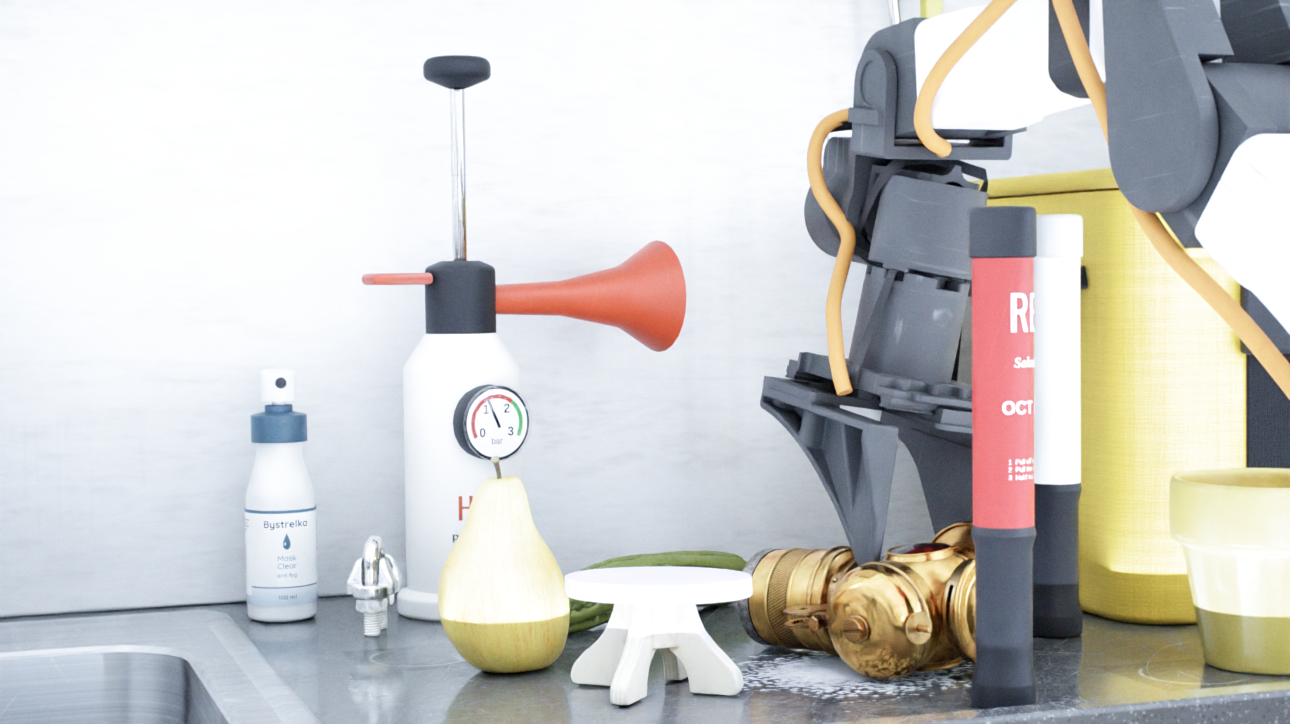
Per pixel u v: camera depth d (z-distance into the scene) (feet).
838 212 3.783
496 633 3.491
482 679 3.525
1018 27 3.274
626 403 4.629
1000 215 3.177
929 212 3.600
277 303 4.365
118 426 4.268
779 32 4.715
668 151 4.638
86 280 4.236
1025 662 3.225
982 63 3.367
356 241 4.415
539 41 4.531
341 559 4.431
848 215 3.778
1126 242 3.946
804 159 4.748
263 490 4.098
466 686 3.467
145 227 4.270
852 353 3.692
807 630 3.641
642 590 3.313
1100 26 3.045
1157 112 2.841
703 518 4.700
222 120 4.313
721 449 4.708
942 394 3.628
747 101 4.696
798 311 4.757
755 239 4.715
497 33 4.499
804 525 4.783
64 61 4.205
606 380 4.611
